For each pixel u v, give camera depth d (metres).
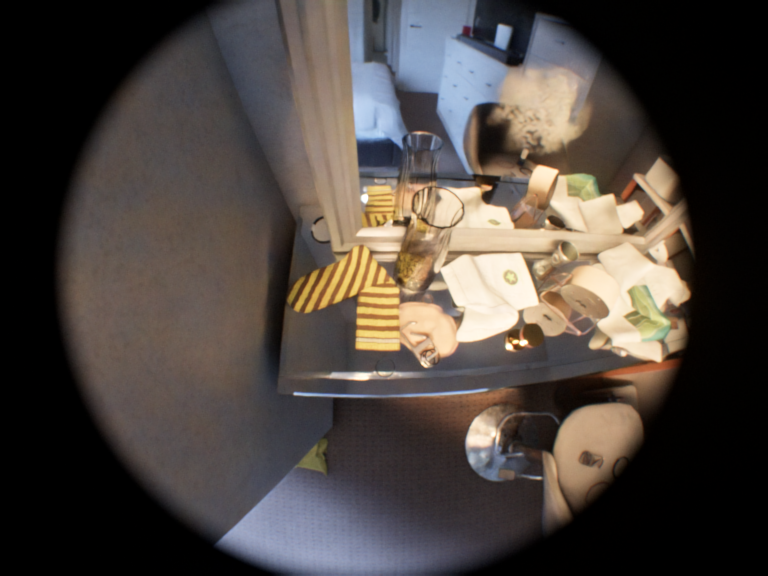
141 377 0.164
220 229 0.301
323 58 0.197
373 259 0.471
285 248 0.555
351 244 0.475
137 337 0.166
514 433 0.962
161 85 0.164
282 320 0.529
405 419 1.063
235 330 0.335
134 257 0.166
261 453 0.368
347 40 0.186
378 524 0.856
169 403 0.192
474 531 0.818
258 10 0.200
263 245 0.438
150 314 0.183
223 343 0.302
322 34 0.176
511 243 0.470
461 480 0.934
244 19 0.207
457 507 0.878
